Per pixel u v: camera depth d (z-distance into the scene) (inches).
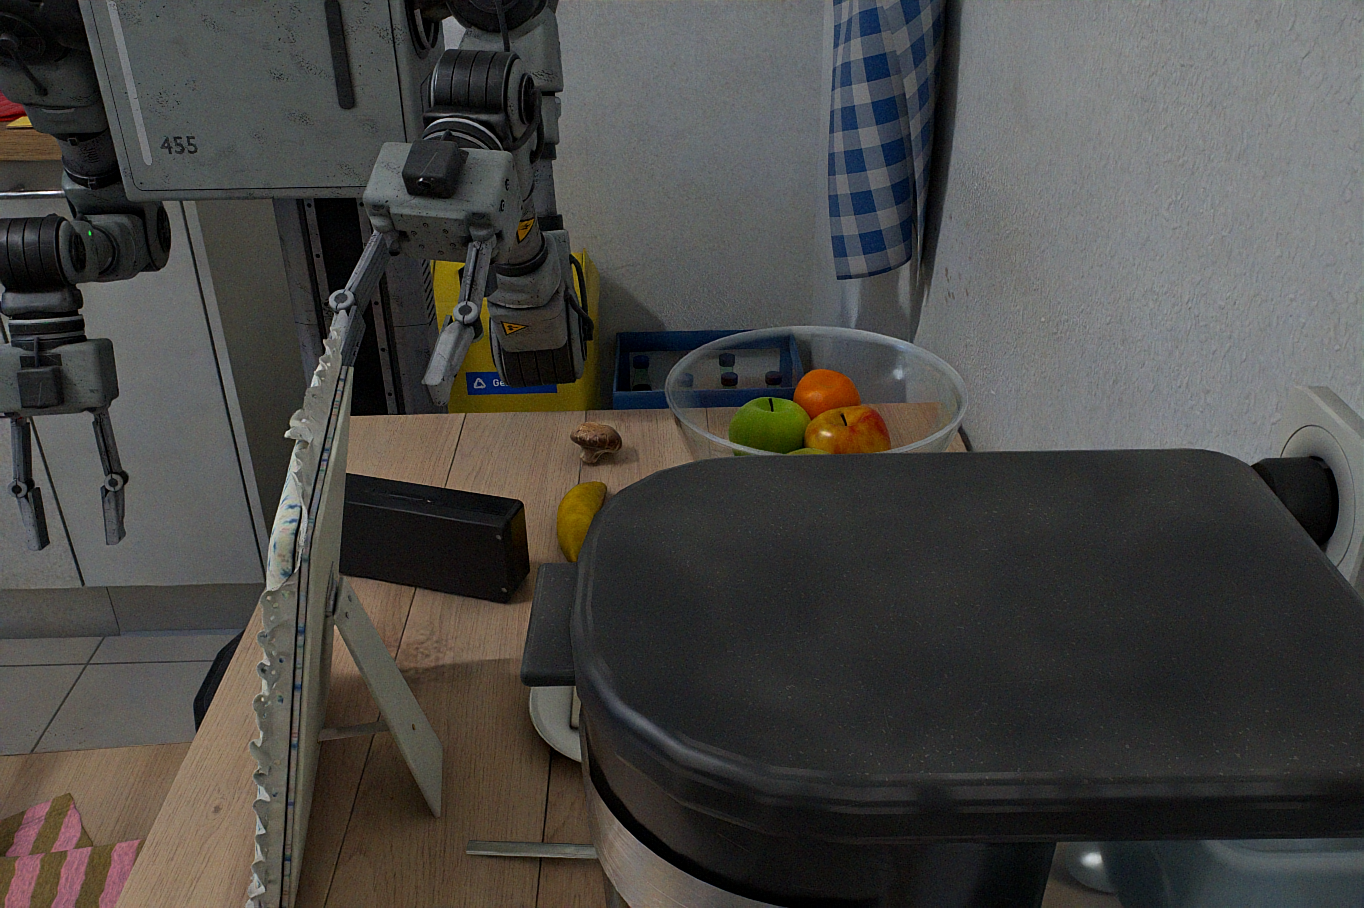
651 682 13.51
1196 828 12.22
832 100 52.09
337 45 43.03
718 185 89.64
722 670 13.67
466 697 32.96
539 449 45.03
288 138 44.75
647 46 84.68
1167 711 12.95
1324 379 21.36
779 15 83.83
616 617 14.56
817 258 90.72
